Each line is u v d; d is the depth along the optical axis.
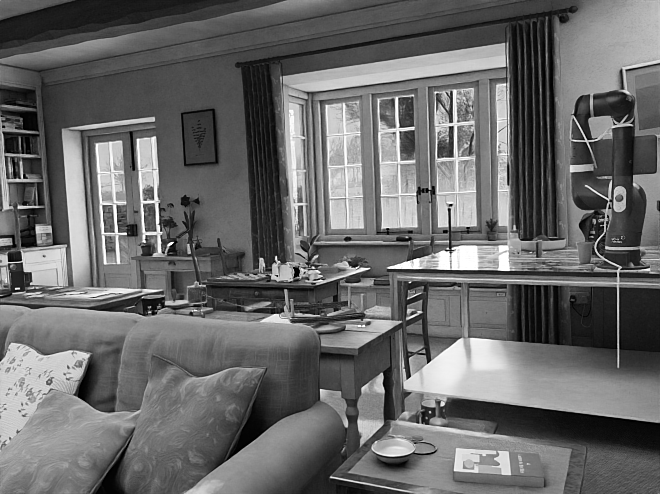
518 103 4.225
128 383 1.892
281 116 5.091
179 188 5.789
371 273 5.903
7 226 6.346
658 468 2.603
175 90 5.701
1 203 6.051
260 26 5.053
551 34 4.113
